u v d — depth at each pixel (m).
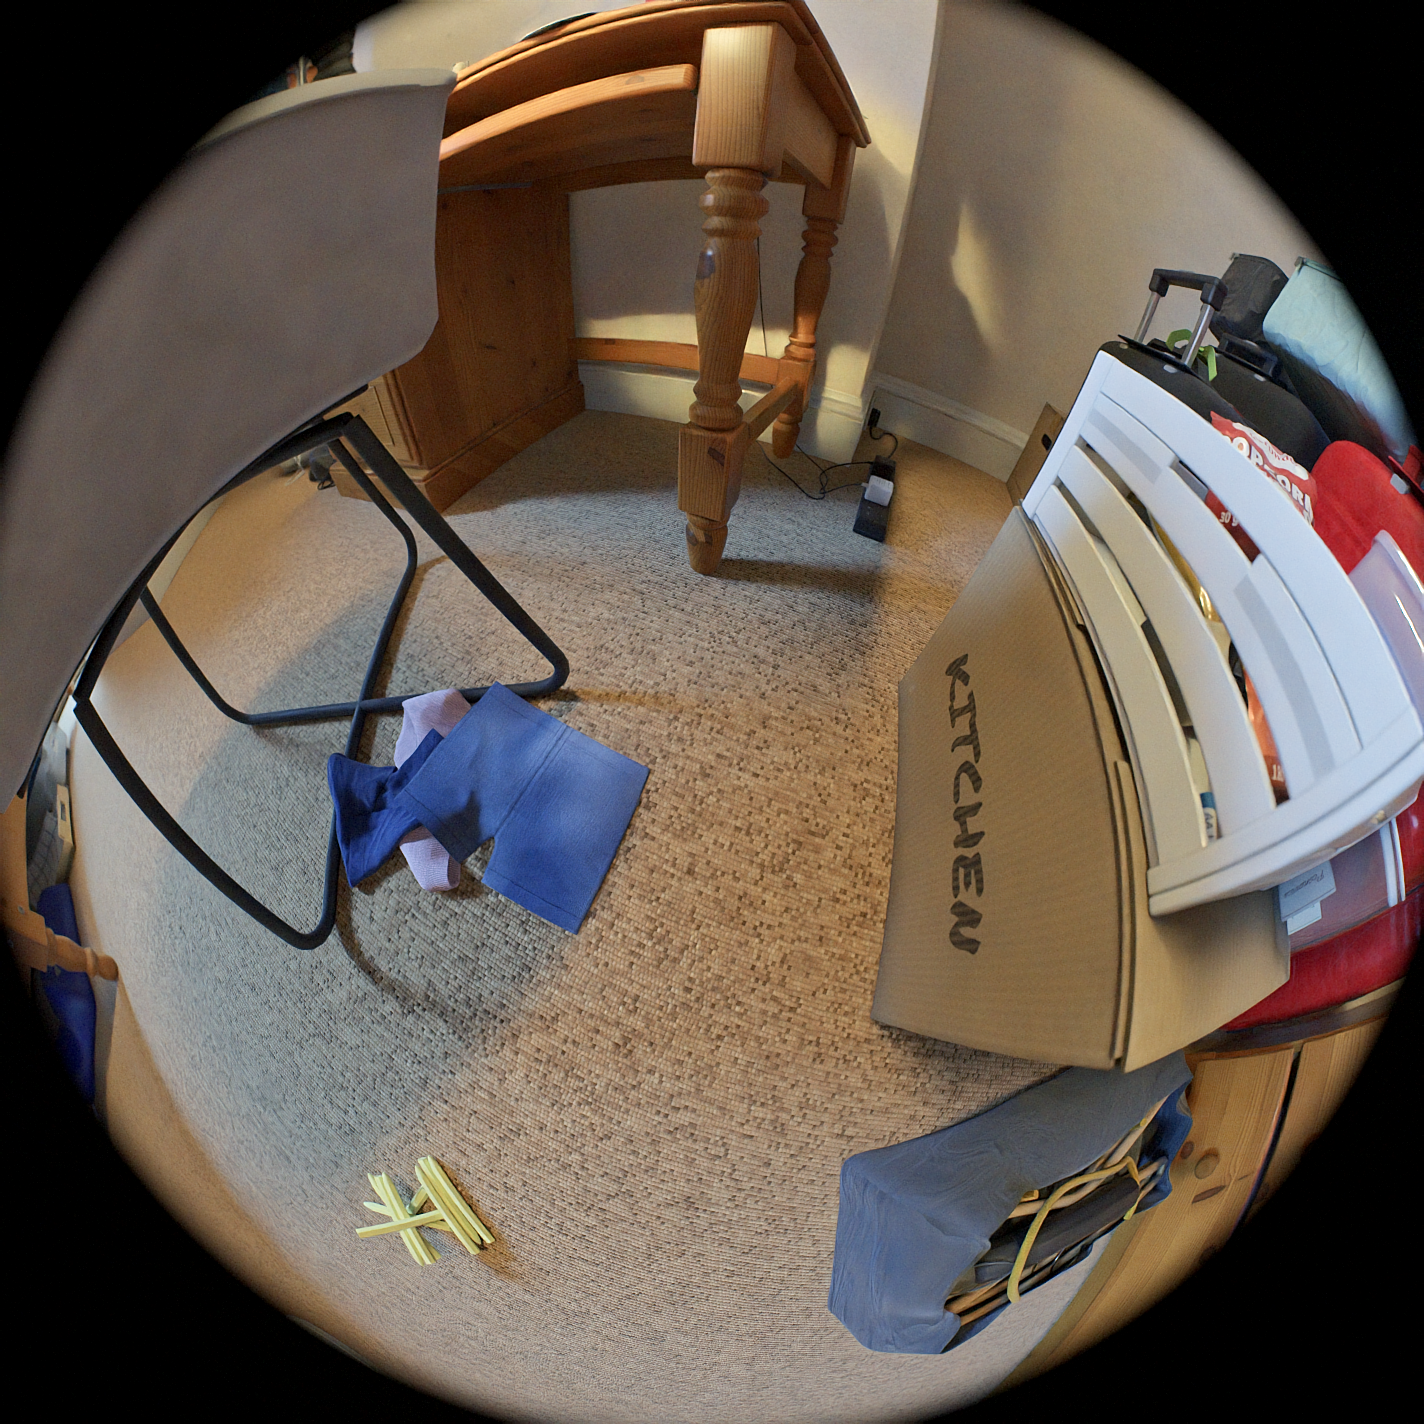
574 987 0.340
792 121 0.174
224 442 0.086
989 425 0.911
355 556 0.646
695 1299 0.127
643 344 0.756
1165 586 0.137
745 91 0.105
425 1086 0.249
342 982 0.288
